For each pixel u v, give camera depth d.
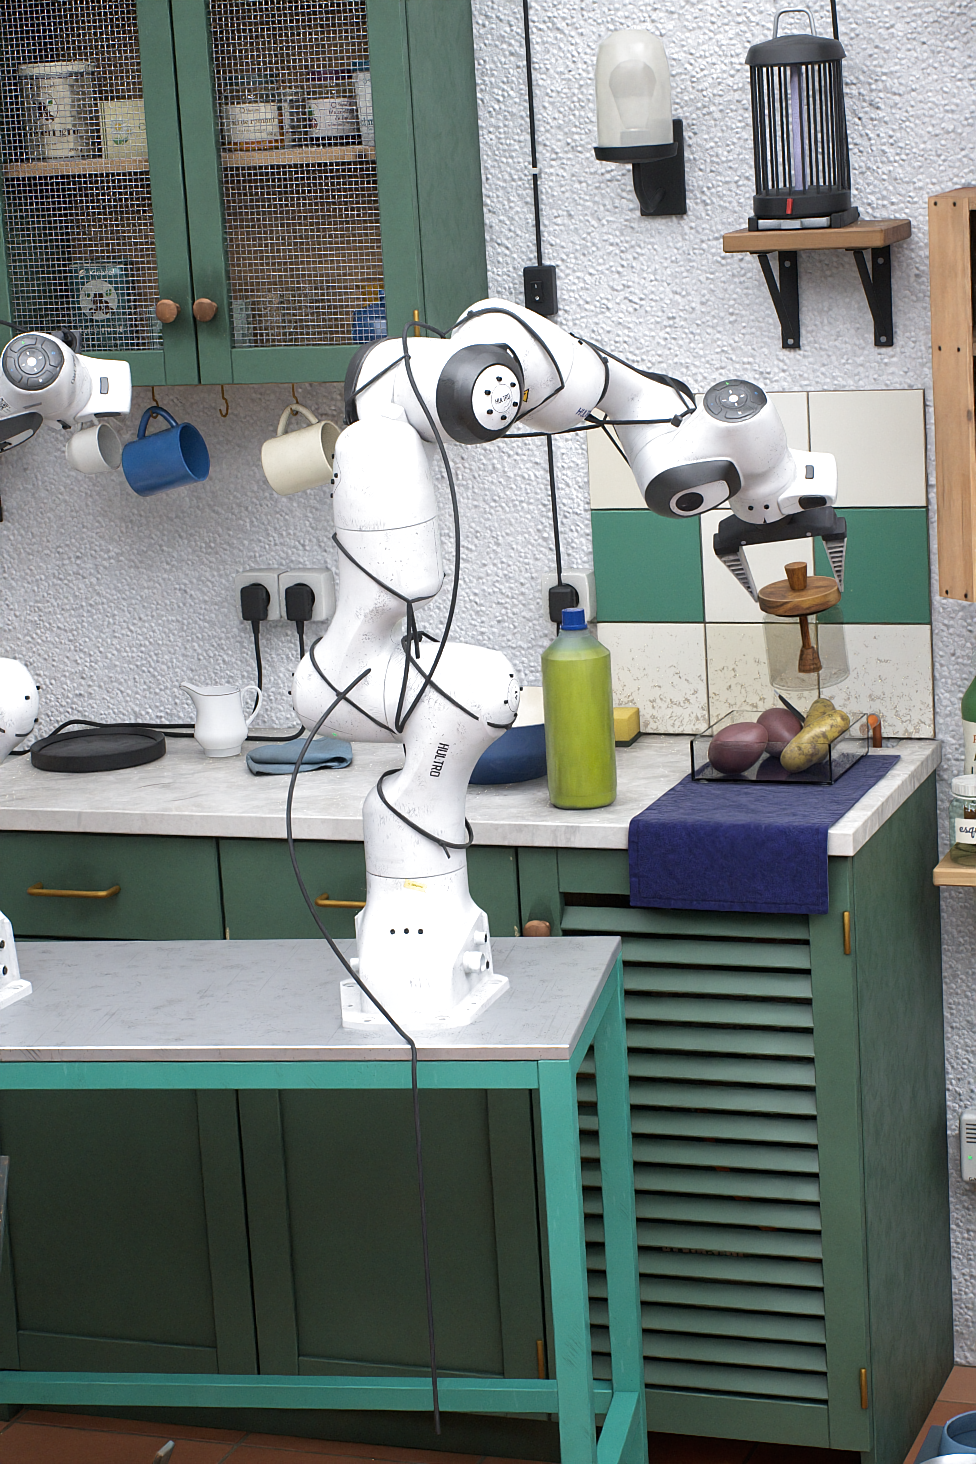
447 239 4.060
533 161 4.134
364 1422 4.168
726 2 4.017
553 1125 3.329
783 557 4.137
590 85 4.099
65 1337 4.224
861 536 4.096
